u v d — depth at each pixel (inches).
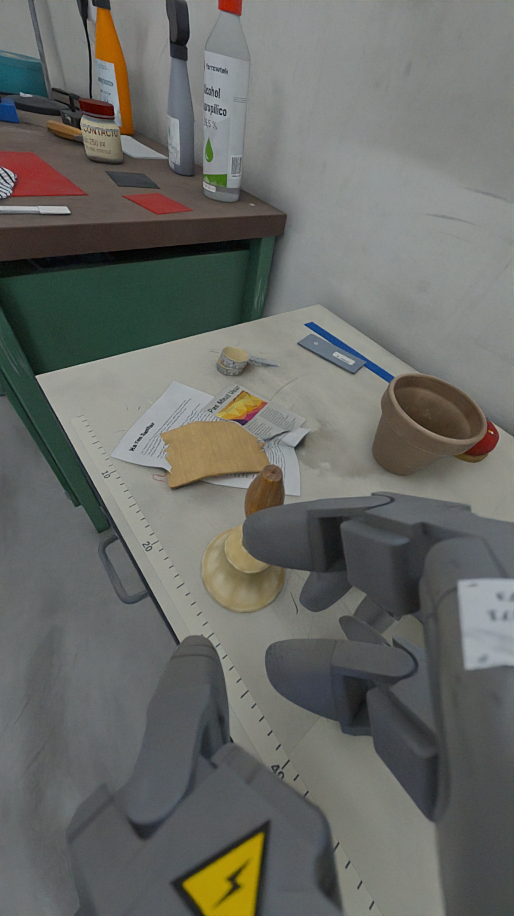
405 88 17.66
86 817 2.00
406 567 3.07
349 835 8.20
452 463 17.44
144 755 2.34
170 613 10.71
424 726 3.38
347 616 7.68
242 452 14.94
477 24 14.77
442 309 20.67
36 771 28.47
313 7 19.51
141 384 17.49
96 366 17.83
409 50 16.92
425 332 22.09
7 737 29.50
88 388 16.67
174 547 12.13
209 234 23.16
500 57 14.63
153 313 27.22
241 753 2.33
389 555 3.09
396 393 15.43
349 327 25.40
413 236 20.27
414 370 22.87
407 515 3.33
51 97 36.72
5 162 22.70
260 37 22.75
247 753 2.34
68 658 33.78
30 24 43.79
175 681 3.08
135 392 17.03
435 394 15.61
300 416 17.75
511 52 14.33
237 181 24.61
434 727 3.31
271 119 24.62
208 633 10.51
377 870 7.91
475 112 15.94
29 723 30.29
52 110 35.19
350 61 19.14
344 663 4.38
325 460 16.12
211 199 25.18
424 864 8.10
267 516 4.67
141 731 31.14
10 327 20.20
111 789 28.49
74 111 32.43
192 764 2.22
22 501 43.64
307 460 15.93
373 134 19.73
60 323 23.25
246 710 9.43
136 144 32.69
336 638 11.03
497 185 16.37
